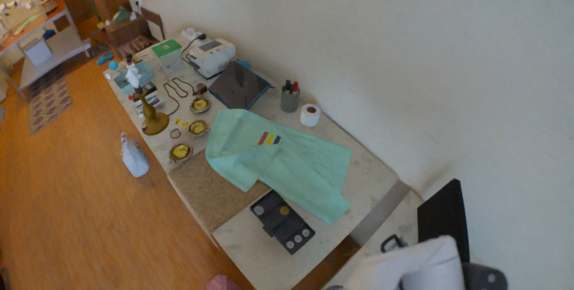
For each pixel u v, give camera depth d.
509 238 0.523
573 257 0.326
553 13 0.165
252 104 0.914
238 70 0.960
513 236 0.506
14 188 1.676
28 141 1.960
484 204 0.563
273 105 0.976
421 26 0.433
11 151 1.911
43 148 1.892
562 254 0.359
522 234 0.474
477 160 0.519
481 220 0.598
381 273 0.181
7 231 1.470
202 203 0.764
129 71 0.676
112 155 1.808
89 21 3.578
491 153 0.470
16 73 2.897
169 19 1.505
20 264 1.349
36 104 2.269
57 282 1.316
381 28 0.525
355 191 0.791
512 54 0.292
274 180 0.792
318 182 0.799
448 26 0.378
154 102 0.979
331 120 0.958
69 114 2.103
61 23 3.277
